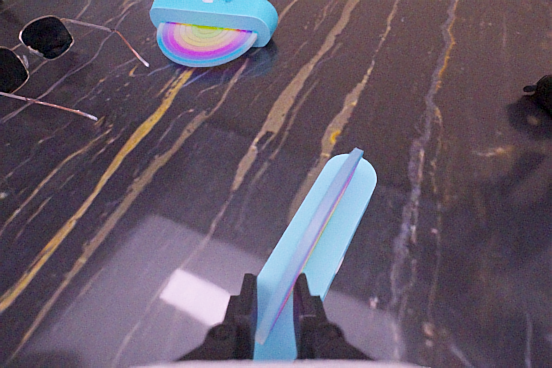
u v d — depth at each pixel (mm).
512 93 284
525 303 178
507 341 167
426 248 199
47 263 202
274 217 216
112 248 206
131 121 279
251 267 196
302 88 298
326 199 108
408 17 370
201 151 255
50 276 196
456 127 261
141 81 313
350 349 96
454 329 171
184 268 197
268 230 211
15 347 173
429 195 223
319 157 247
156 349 170
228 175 239
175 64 329
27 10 413
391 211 216
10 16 404
